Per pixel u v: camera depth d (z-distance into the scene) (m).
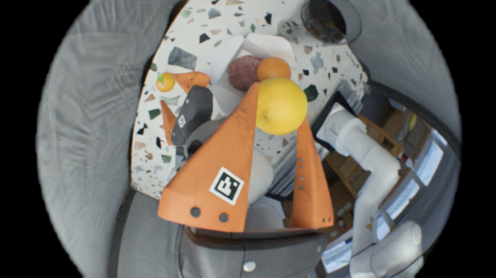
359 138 0.291
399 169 0.172
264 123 0.119
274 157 0.505
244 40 0.246
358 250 0.155
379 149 0.233
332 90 0.386
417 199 0.964
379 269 0.066
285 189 0.561
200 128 0.162
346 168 1.314
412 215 0.931
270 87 0.110
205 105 0.196
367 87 0.375
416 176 1.181
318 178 0.110
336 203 2.163
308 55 0.325
